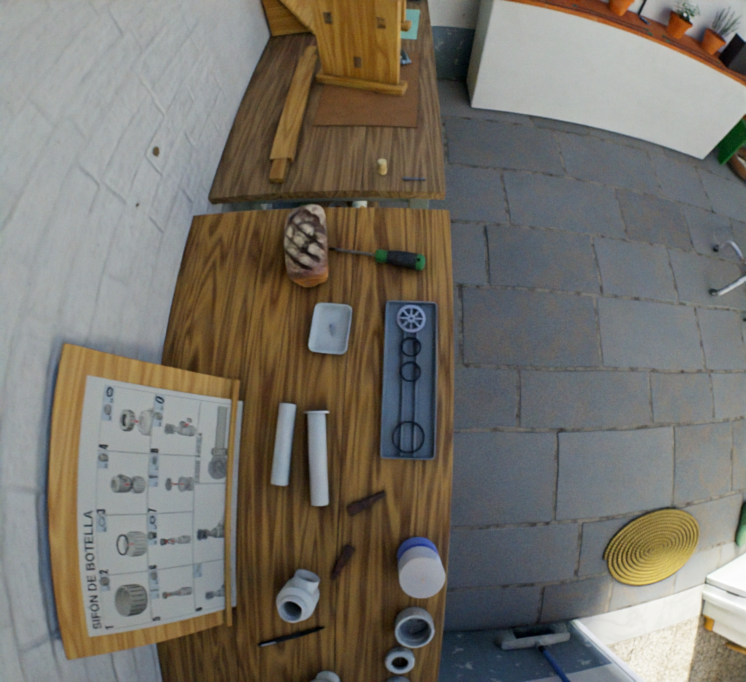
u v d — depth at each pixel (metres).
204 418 0.607
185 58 0.615
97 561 0.395
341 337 0.706
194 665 0.546
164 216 0.682
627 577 1.275
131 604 0.419
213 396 0.637
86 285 0.474
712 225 1.716
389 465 0.649
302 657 0.557
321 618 0.579
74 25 0.290
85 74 0.361
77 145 0.399
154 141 0.600
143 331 0.649
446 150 1.851
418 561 0.503
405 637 0.542
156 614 0.449
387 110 0.902
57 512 0.362
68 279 0.434
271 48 1.025
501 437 1.479
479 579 1.335
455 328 1.600
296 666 0.551
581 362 1.541
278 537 0.621
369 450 0.656
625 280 1.632
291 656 0.558
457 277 1.657
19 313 0.347
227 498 0.616
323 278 0.684
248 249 0.765
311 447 0.628
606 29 1.188
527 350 1.564
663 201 1.756
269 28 1.030
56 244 0.398
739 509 1.300
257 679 0.542
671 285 1.621
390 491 0.637
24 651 0.242
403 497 0.634
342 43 0.789
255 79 0.976
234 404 0.659
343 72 0.893
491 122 1.900
